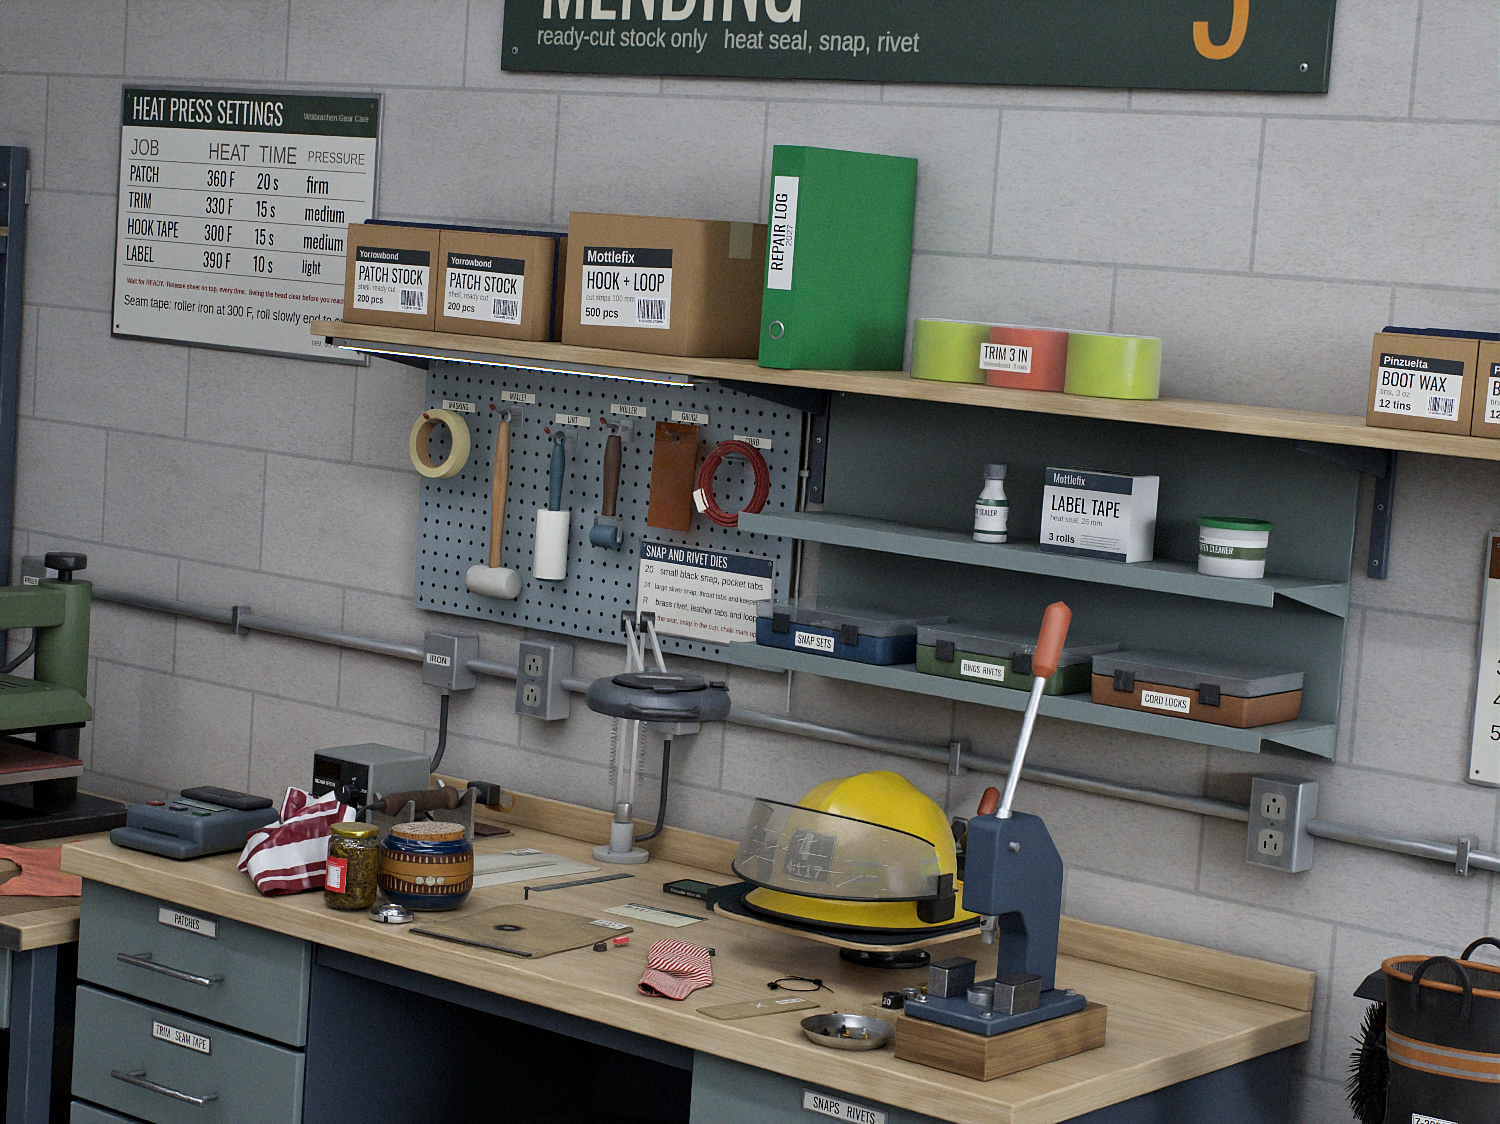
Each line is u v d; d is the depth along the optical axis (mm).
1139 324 4056
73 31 5382
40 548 5497
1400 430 3551
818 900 3865
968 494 4226
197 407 5221
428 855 4101
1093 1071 3550
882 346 4244
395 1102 4304
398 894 4111
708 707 4024
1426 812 3827
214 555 5210
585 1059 4618
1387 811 3860
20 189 5456
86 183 5378
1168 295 4027
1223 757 4004
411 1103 4330
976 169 4208
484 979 3884
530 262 4411
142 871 4288
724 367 4152
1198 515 4001
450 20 4816
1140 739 4081
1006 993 3507
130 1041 4362
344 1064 4215
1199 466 3997
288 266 5058
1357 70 3845
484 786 4663
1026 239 4162
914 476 4281
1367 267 3847
